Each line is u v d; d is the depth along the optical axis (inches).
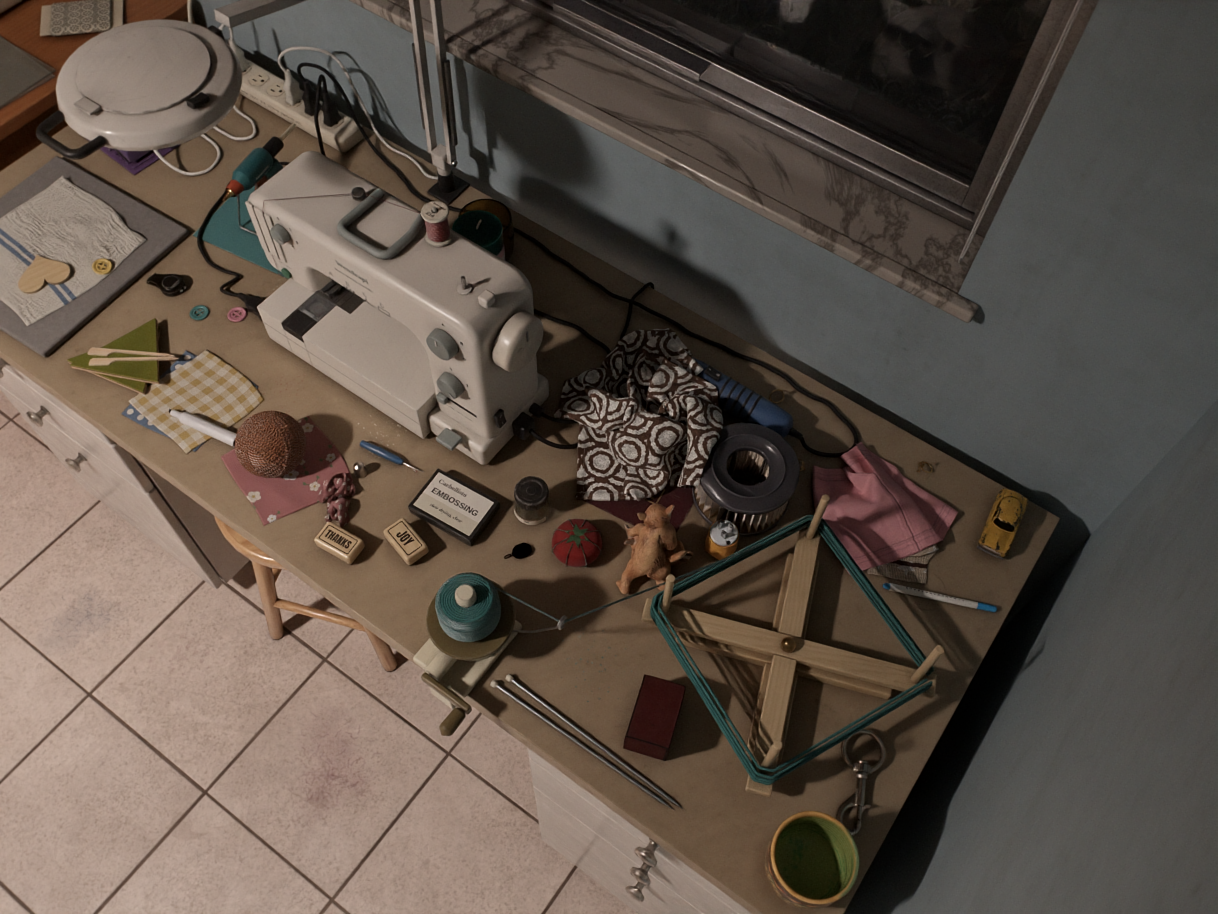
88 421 56.35
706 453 51.14
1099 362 47.12
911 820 56.12
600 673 48.72
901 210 51.81
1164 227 40.48
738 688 48.56
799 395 57.25
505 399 51.59
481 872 72.12
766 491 50.82
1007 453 55.13
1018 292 47.03
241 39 71.66
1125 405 48.00
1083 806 28.58
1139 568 39.60
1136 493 49.97
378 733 76.84
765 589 51.20
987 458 56.38
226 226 62.14
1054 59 39.95
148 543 84.15
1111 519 52.38
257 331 58.31
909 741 47.53
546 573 51.26
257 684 78.45
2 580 82.08
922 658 46.89
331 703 77.88
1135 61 36.62
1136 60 36.58
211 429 54.05
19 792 73.87
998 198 48.90
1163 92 36.81
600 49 57.36
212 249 61.28
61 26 67.84
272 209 48.72
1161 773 24.37
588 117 54.68
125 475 65.69
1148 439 48.63
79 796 73.85
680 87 56.03
